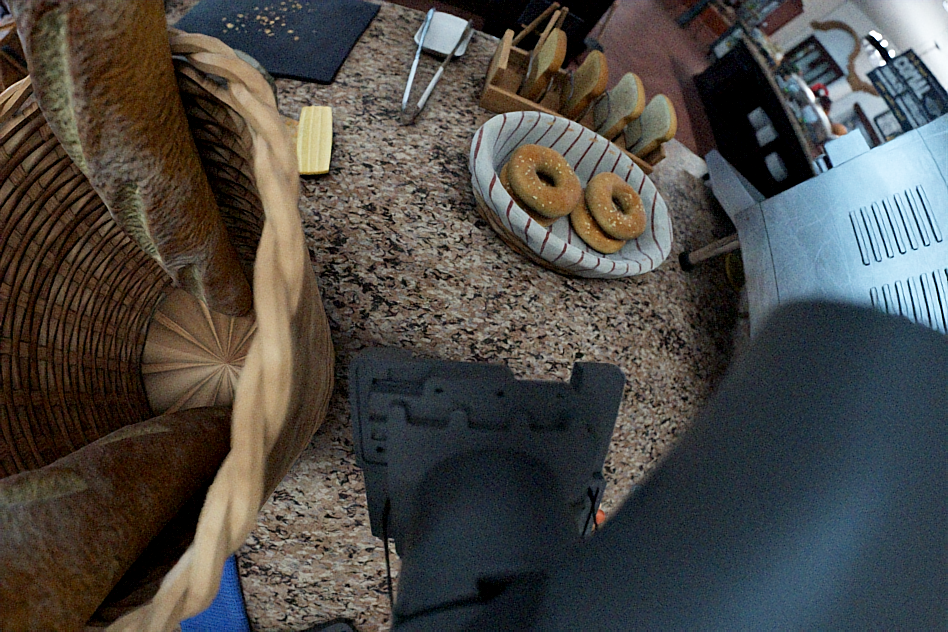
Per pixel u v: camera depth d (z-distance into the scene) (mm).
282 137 76
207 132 110
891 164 192
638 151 496
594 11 1491
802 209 318
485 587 61
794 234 329
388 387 109
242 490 58
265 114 73
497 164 396
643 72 2540
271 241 73
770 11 4667
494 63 407
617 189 406
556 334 406
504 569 61
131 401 184
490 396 108
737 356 577
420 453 105
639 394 444
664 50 3030
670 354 486
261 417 64
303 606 232
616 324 450
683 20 3832
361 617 252
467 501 83
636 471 419
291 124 304
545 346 397
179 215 112
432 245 364
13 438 51
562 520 83
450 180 389
